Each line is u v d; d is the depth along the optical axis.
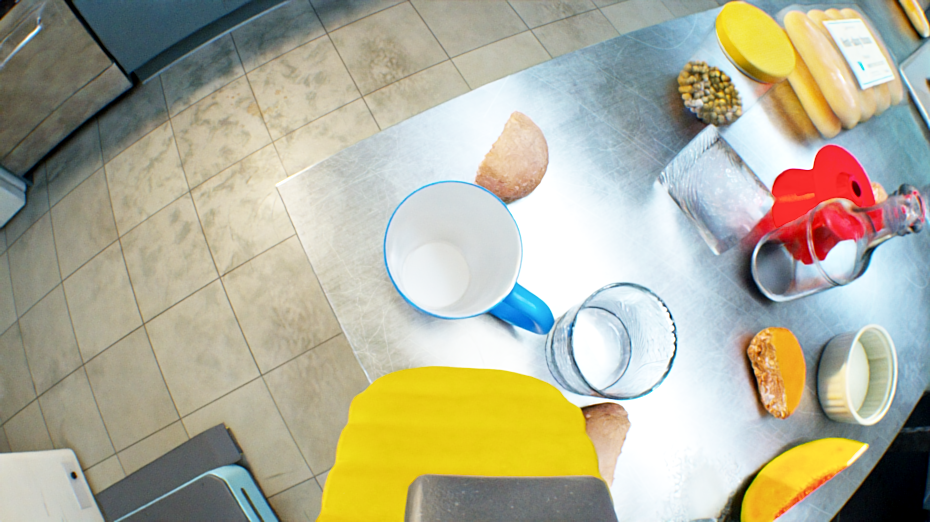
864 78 0.435
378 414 0.183
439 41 1.518
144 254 1.308
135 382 1.225
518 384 0.210
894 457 1.118
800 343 0.446
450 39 1.522
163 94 1.426
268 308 1.305
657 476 0.410
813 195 0.426
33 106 1.033
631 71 0.498
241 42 1.483
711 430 0.422
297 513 1.190
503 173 0.421
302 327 1.301
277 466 1.215
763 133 0.498
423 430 0.177
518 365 0.425
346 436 0.168
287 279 1.326
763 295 0.454
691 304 0.447
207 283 1.306
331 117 1.436
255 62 1.467
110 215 1.325
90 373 1.213
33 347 1.203
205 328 1.279
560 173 0.465
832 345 0.434
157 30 1.202
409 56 1.498
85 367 1.215
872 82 0.438
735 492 0.409
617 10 1.608
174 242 1.323
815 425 0.428
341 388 1.275
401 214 0.338
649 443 0.416
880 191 0.459
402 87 1.471
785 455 0.407
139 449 1.182
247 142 1.404
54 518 0.841
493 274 0.381
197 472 1.069
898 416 0.435
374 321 0.425
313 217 0.441
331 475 0.147
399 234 0.364
